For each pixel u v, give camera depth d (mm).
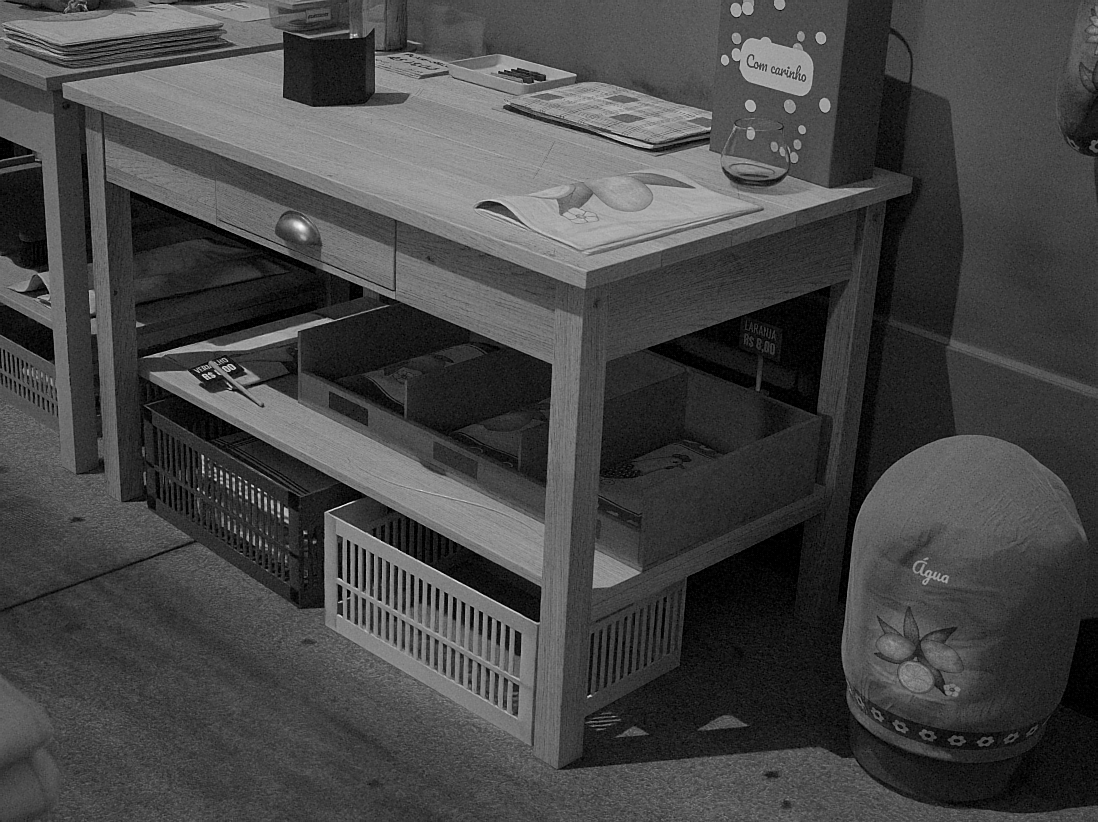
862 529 2455
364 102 2925
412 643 2814
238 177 2725
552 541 2420
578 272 2219
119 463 3204
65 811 2394
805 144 2606
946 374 2749
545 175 2588
